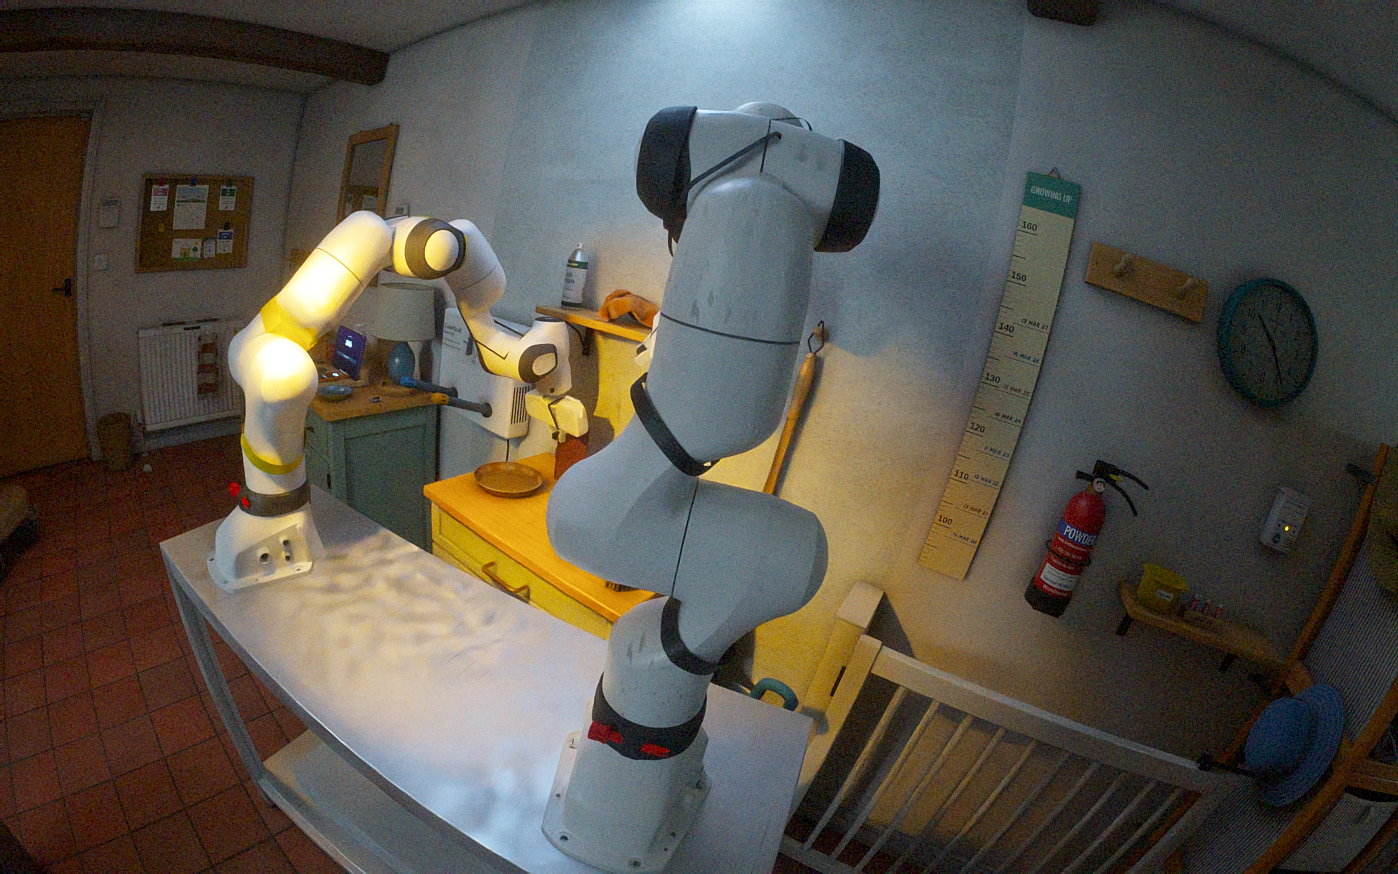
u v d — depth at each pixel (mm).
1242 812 504
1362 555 454
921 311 979
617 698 484
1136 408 787
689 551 419
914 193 941
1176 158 653
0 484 1196
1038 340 863
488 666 673
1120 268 729
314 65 1541
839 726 980
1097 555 859
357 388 1669
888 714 924
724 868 450
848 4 910
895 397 1035
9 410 1253
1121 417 806
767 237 338
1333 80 371
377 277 1974
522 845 431
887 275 1001
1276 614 634
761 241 338
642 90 1204
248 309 2552
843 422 1100
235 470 2295
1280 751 417
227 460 2358
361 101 1955
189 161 1880
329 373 1661
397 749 496
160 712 922
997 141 835
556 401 1288
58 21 493
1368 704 304
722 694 721
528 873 404
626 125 1246
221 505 1972
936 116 884
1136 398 785
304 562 737
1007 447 924
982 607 997
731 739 639
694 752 516
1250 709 659
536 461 1475
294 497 709
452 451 1838
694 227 356
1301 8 296
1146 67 634
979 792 1035
